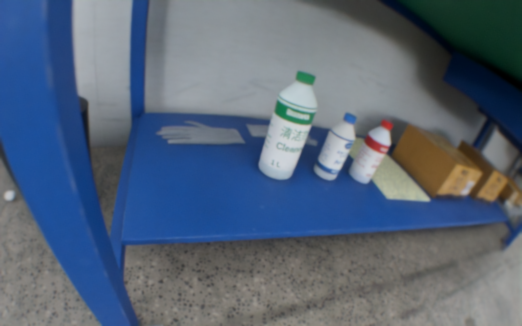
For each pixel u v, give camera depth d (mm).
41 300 439
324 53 721
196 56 680
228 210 457
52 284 470
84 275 221
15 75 82
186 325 475
